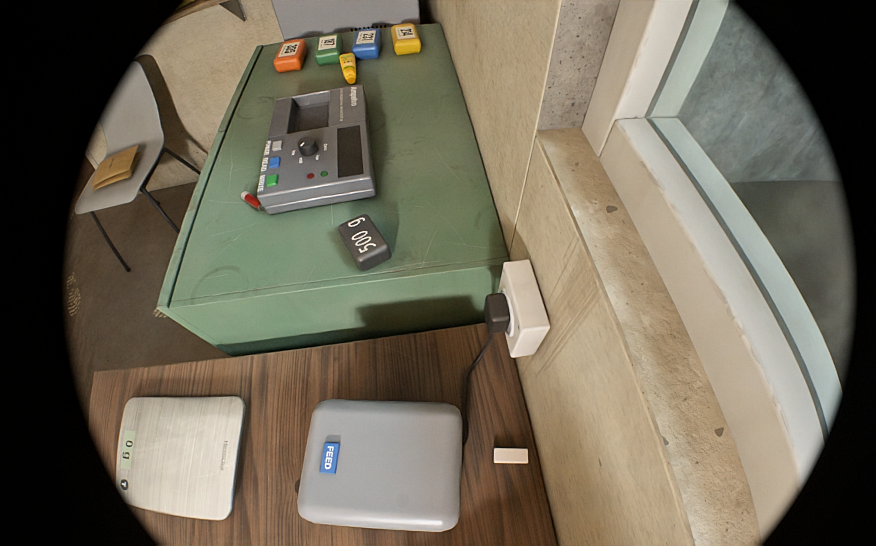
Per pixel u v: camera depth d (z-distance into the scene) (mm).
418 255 479
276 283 456
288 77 730
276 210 506
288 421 479
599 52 255
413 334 548
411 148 594
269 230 502
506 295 371
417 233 499
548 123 309
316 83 712
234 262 473
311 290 453
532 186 346
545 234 328
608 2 221
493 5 377
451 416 365
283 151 525
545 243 331
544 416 413
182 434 446
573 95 287
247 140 615
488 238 494
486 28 426
